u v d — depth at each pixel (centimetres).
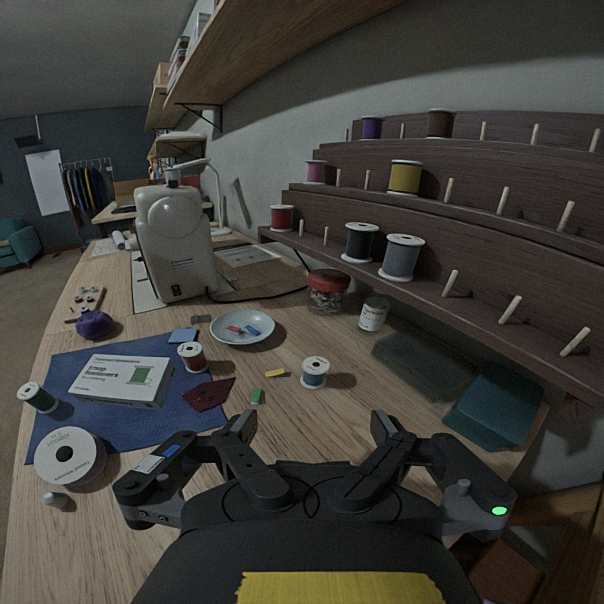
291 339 38.1
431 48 18.5
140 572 7.7
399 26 18.9
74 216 248.7
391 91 27.2
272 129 56.0
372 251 26.4
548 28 8.7
